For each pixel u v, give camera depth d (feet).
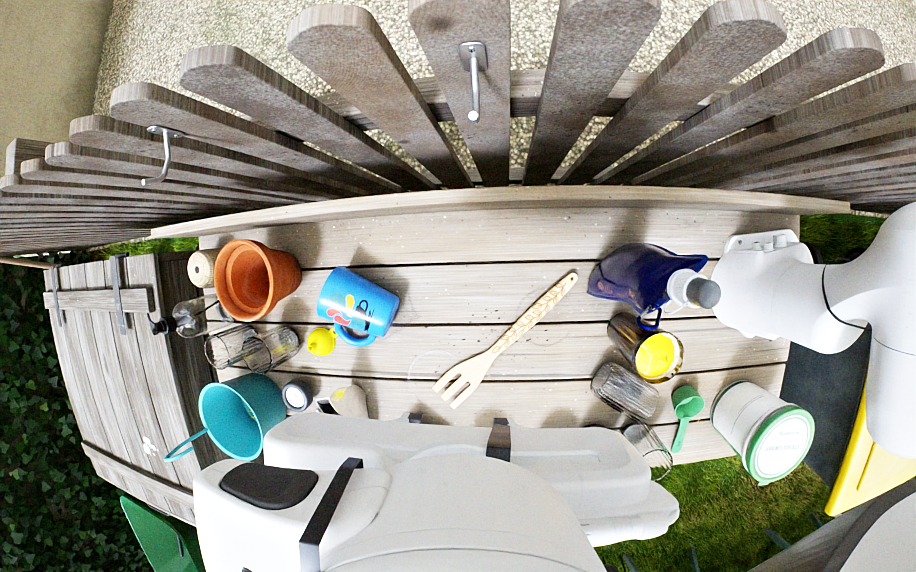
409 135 1.527
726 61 0.709
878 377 0.626
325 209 1.408
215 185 2.142
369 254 1.823
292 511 0.230
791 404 1.246
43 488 3.262
